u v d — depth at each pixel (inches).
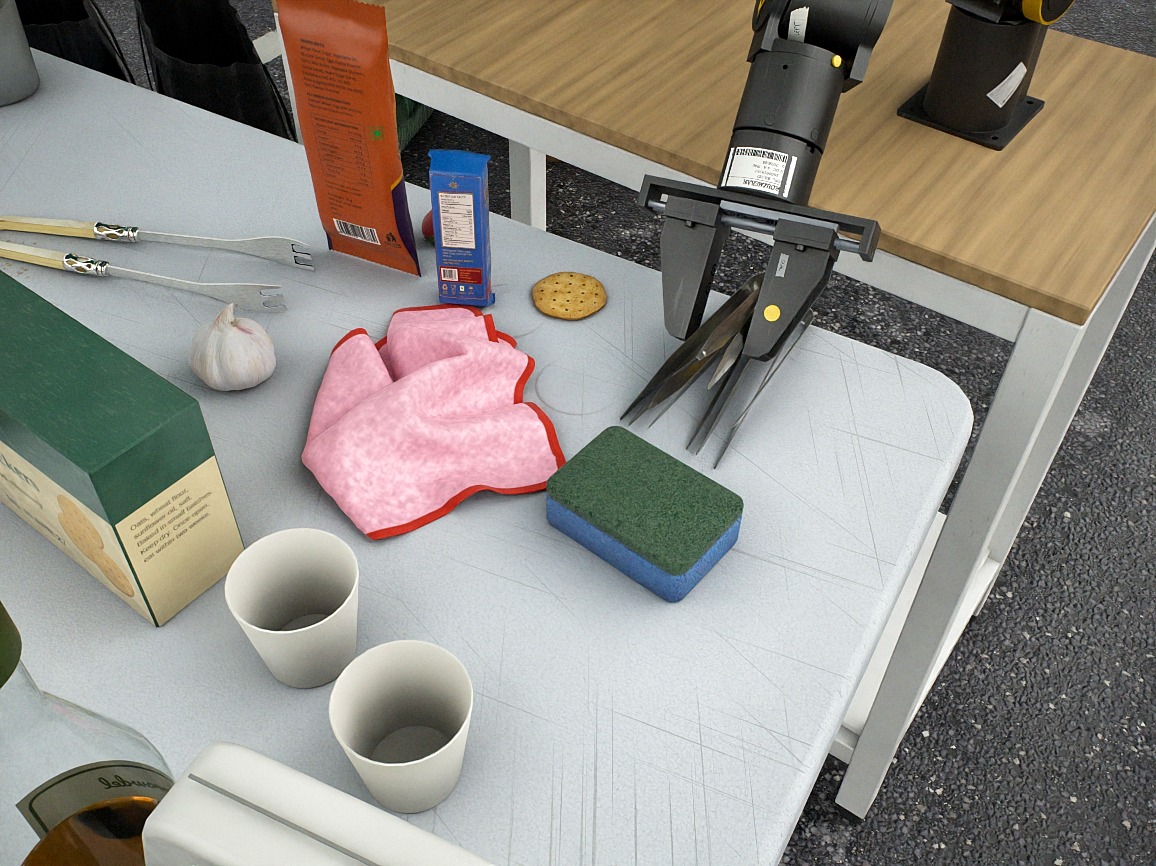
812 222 26.29
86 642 22.47
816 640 22.77
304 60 26.64
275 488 25.42
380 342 28.89
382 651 19.70
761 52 26.56
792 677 22.15
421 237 32.29
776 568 24.05
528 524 24.79
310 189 33.91
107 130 36.03
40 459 20.78
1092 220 31.66
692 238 27.31
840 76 26.41
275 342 28.95
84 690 21.70
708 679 22.08
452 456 25.83
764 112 26.16
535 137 37.12
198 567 22.81
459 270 28.99
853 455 26.45
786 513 25.14
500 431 25.95
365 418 25.28
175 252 31.57
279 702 21.57
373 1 40.68
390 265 31.14
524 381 27.67
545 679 22.02
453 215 27.74
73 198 33.33
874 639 23.01
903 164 33.59
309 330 29.31
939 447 26.68
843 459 26.35
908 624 40.29
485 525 24.75
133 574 21.42
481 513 24.99
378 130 27.21
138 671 22.01
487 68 37.34
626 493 23.80
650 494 23.79
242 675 21.98
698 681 22.04
